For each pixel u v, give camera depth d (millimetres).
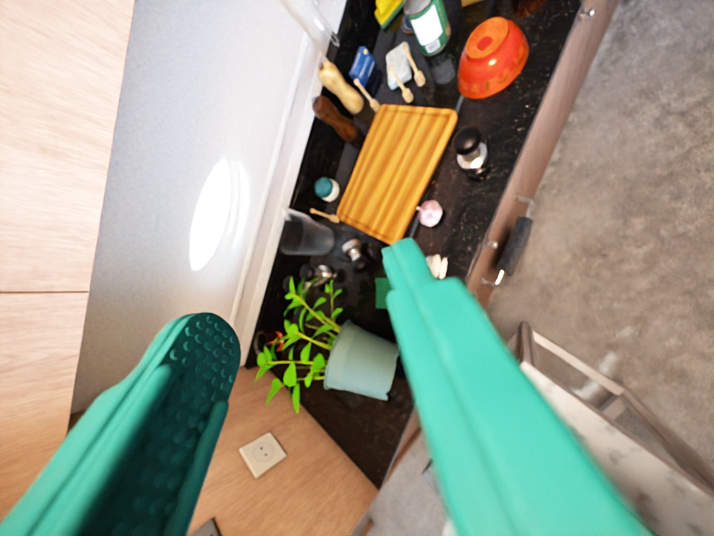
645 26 999
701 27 910
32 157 260
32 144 257
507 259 718
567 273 1090
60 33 247
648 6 997
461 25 549
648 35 990
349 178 717
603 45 1068
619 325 982
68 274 311
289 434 660
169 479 56
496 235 690
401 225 584
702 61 904
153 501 51
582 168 1084
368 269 630
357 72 664
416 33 543
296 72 626
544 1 458
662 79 959
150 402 55
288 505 502
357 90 722
